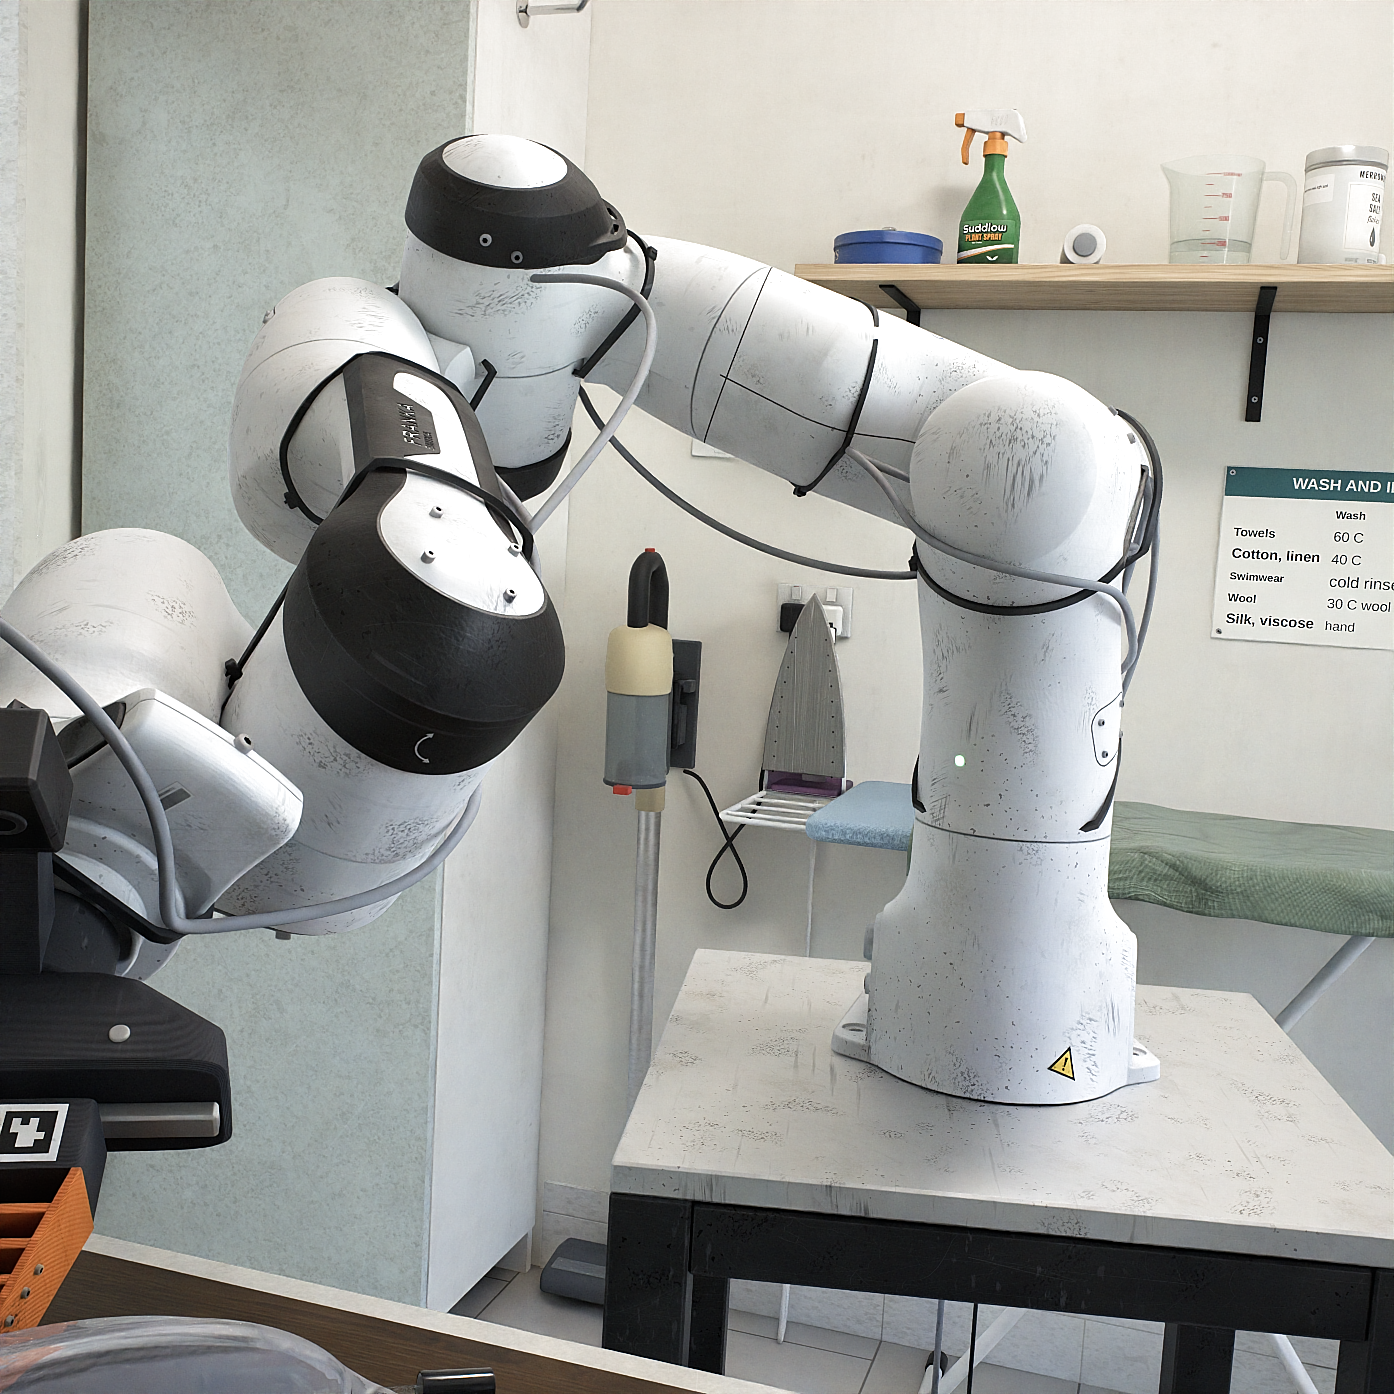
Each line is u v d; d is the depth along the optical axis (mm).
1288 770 2159
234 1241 2281
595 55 2383
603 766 2474
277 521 729
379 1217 2202
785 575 2357
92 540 585
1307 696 2143
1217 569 2163
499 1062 2381
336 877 570
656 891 2383
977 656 823
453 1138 2247
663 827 2451
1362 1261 697
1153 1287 710
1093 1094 847
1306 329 2106
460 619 518
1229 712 2176
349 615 513
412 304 860
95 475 2247
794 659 2198
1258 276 1896
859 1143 767
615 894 2486
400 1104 2176
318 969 2199
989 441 749
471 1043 2278
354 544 526
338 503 582
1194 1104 849
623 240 865
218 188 2147
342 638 512
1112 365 2187
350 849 561
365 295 811
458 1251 2296
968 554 765
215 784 469
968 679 832
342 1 2066
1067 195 2187
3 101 2118
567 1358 571
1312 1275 702
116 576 564
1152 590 986
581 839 2496
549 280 827
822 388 855
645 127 2368
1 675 529
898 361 873
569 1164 2550
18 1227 407
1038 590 785
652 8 2349
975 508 756
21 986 447
